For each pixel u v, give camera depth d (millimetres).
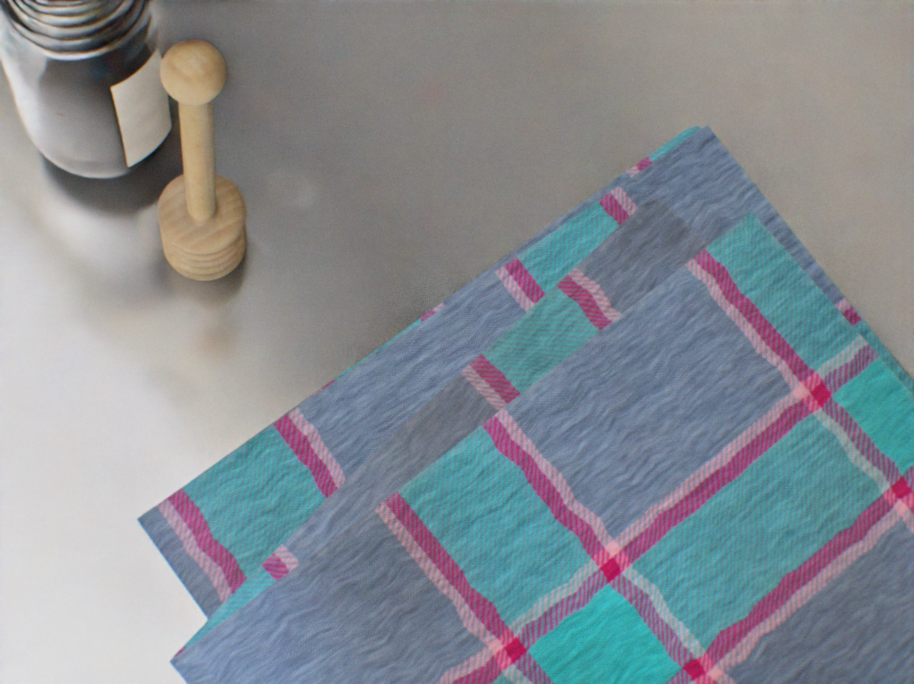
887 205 444
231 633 393
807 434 420
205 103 330
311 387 415
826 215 441
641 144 441
